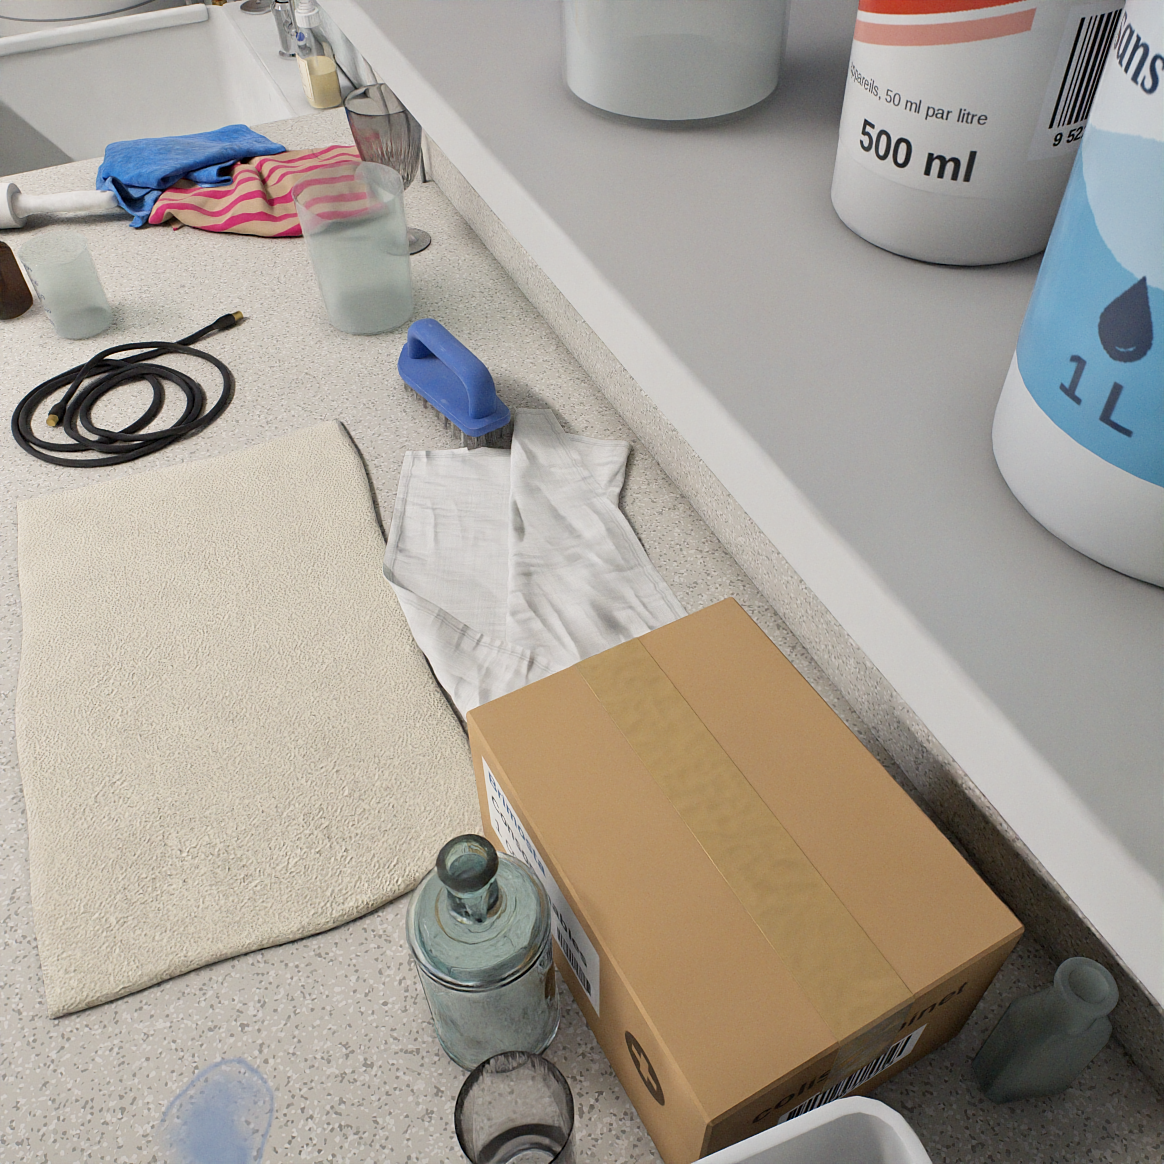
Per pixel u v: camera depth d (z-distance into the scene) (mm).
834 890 549
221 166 1369
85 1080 628
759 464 251
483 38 426
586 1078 623
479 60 411
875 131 289
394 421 1045
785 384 267
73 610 877
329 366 1110
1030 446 223
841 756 605
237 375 1103
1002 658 206
